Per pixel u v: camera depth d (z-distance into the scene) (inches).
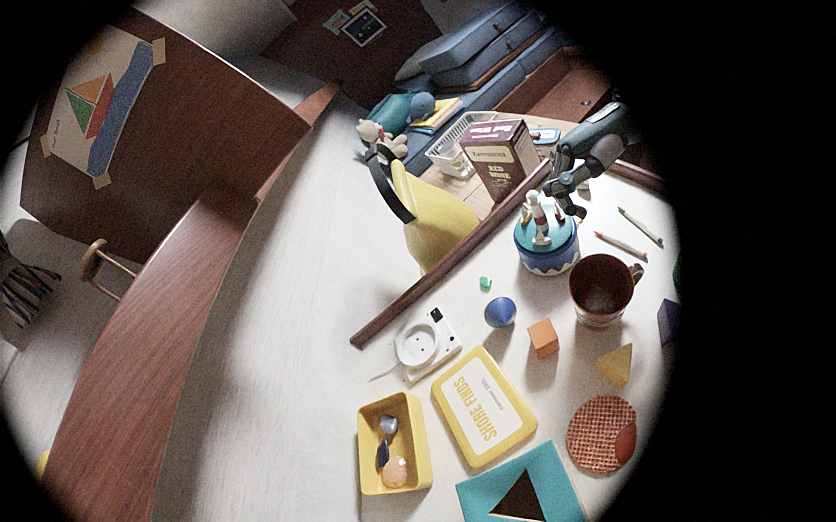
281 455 12.87
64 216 10.55
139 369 5.61
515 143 15.93
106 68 6.58
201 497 8.97
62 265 10.40
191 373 12.53
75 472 3.02
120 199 11.16
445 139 34.09
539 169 13.33
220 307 16.08
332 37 55.78
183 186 11.71
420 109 37.09
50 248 10.26
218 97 9.33
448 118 34.97
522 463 5.48
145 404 5.27
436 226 17.34
